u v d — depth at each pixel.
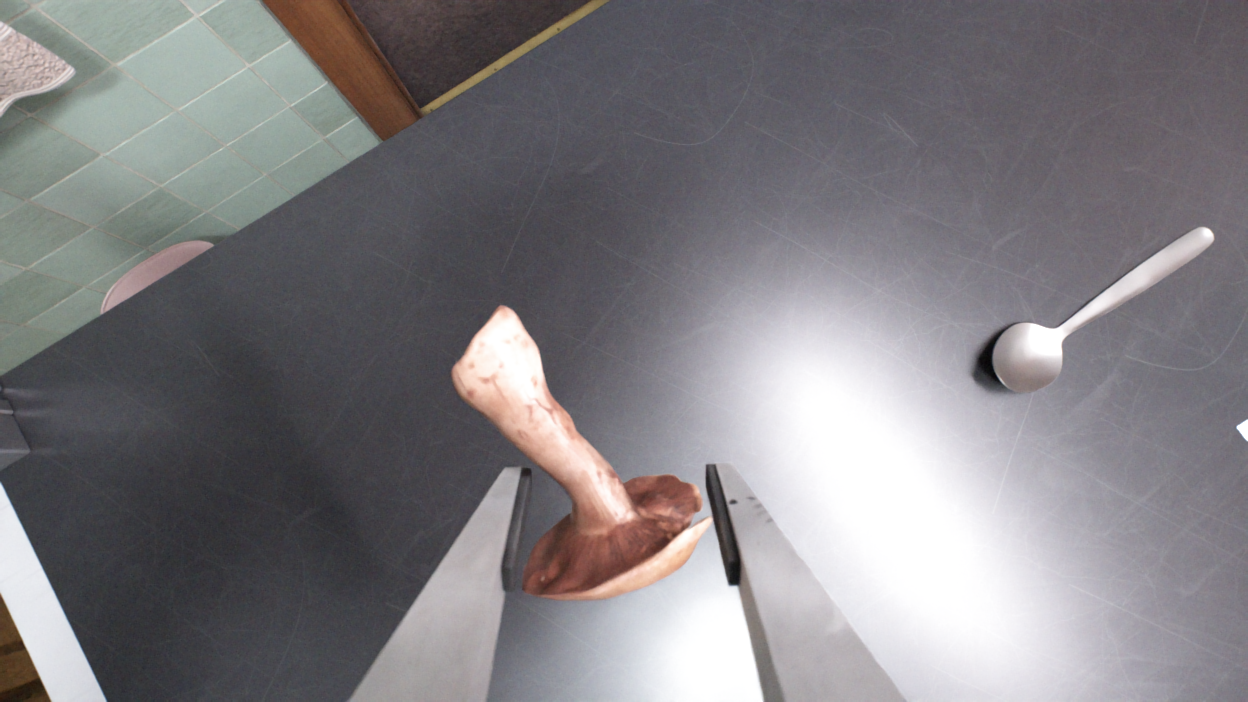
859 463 0.470
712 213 0.501
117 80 0.884
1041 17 0.515
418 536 0.473
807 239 0.495
